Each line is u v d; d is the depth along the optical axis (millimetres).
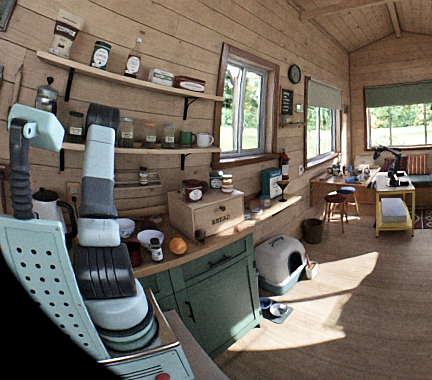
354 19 3428
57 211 231
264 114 1974
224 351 351
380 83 4137
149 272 340
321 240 1904
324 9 2622
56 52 410
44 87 340
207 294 494
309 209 2222
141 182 716
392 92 3952
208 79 1351
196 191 766
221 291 560
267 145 1878
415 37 4109
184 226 664
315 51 3079
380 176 2727
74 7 554
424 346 406
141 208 676
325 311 820
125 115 769
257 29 1940
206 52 1366
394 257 1468
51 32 443
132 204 649
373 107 4008
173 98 1071
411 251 1522
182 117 1104
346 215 2378
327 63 3439
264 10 2075
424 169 3097
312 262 1359
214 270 589
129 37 849
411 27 3948
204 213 727
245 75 1838
